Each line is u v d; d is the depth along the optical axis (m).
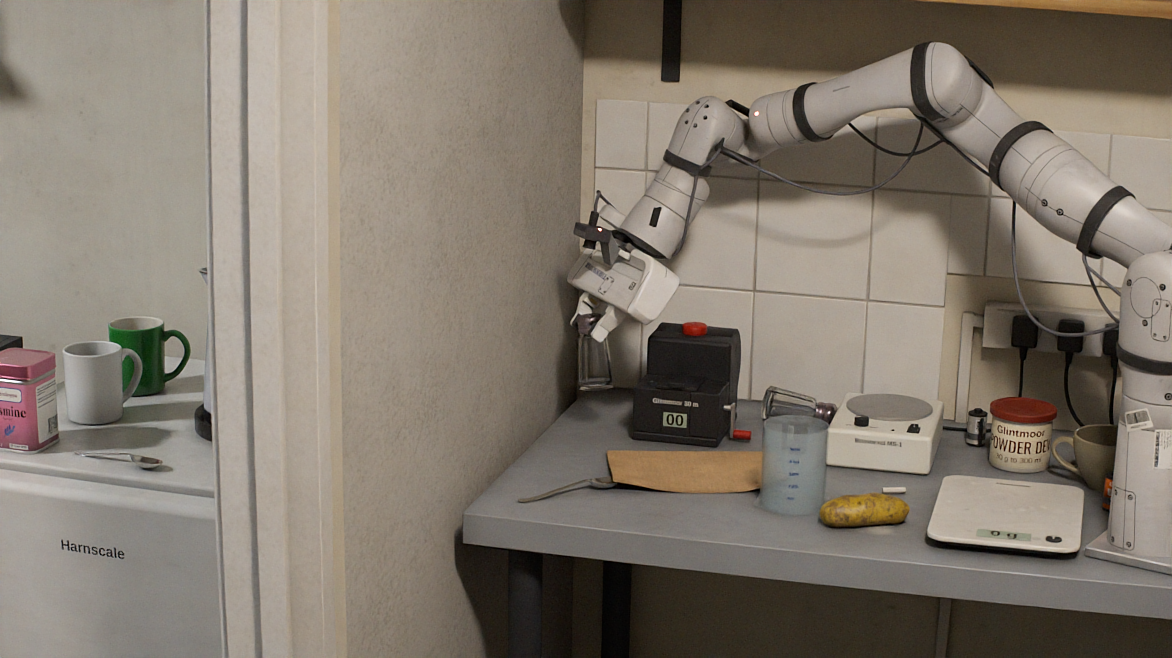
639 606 2.753
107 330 2.871
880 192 2.517
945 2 2.246
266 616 1.845
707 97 2.429
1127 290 2.012
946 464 2.380
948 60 2.230
